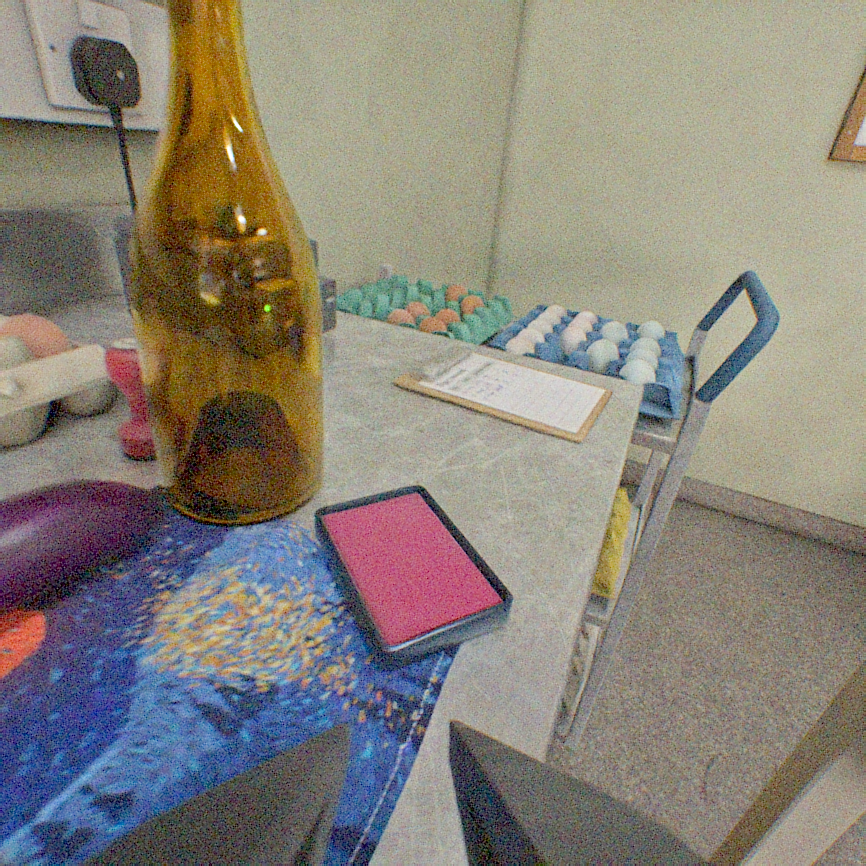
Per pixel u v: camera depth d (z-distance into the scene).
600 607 0.824
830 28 1.262
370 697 0.201
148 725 0.183
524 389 0.470
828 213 1.413
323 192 0.910
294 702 0.196
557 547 0.291
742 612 1.458
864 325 1.487
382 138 1.028
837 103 1.313
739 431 1.751
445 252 1.462
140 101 0.498
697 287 1.617
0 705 0.184
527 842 0.069
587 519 0.317
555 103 1.559
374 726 0.191
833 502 1.728
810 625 1.441
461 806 0.108
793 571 1.636
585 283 1.747
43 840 0.151
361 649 0.219
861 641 1.409
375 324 0.605
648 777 1.034
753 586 1.556
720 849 0.311
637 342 0.772
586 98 1.523
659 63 1.421
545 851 0.065
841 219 1.407
